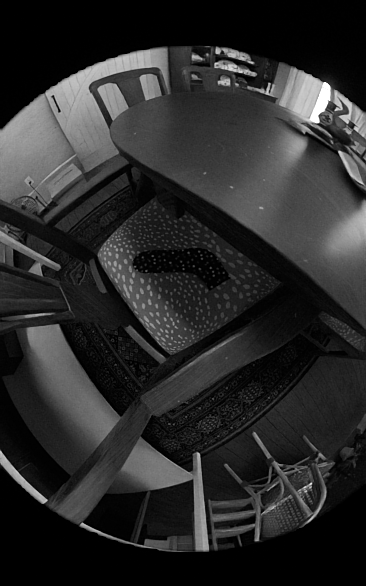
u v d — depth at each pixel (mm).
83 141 714
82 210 987
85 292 284
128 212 961
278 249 106
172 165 121
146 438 711
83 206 995
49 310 163
